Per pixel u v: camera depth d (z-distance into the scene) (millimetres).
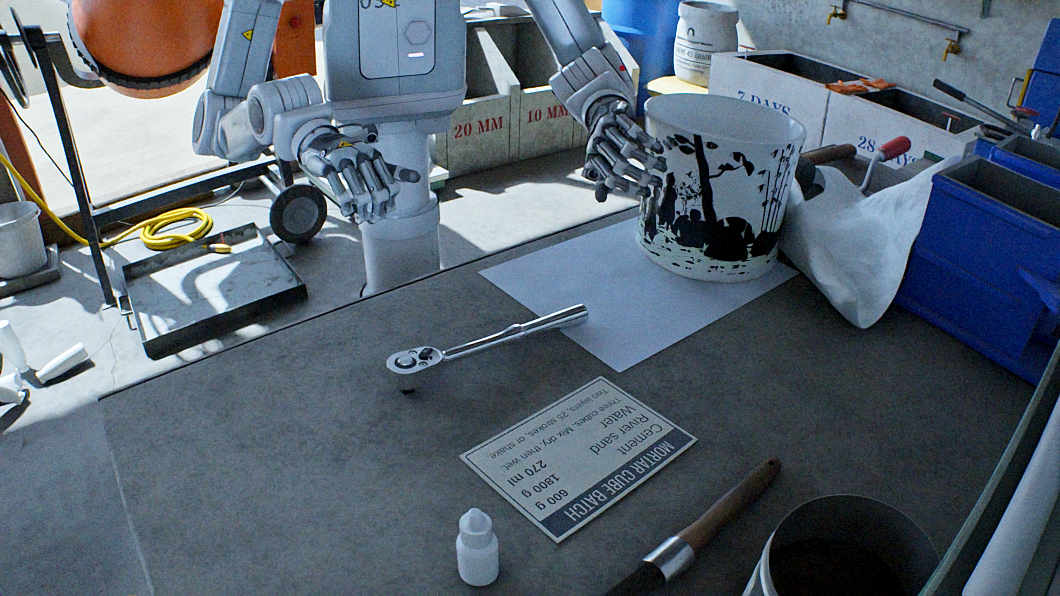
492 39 3486
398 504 431
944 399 539
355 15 688
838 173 964
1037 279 524
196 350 1898
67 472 1397
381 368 556
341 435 484
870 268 711
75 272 2267
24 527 1241
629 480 459
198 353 1887
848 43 3170
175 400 498
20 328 1913
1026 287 546
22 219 2052
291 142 531
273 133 534
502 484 452
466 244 2555
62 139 1864
